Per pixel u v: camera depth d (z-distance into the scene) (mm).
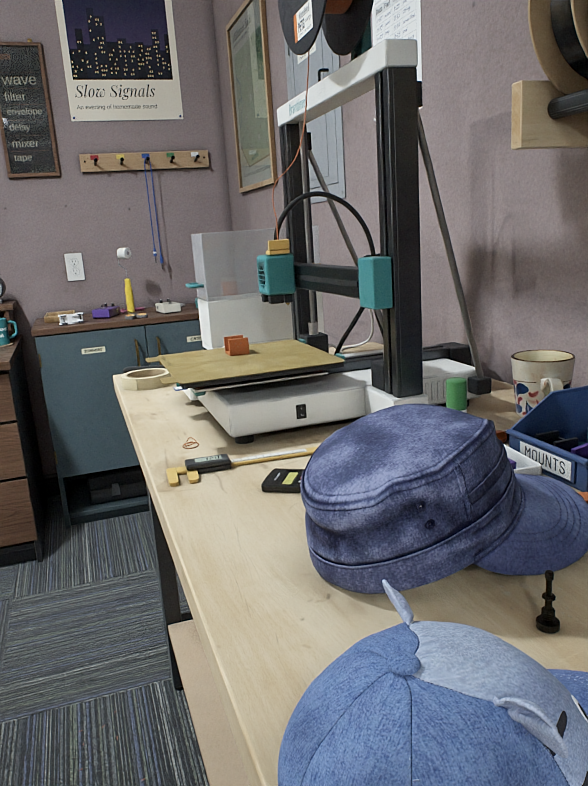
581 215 971
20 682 1716
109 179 2791
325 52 1741
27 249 2749
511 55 1066
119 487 2701
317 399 945
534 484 607
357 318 1249
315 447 885
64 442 2537
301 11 875
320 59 1778
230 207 2961
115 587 2155
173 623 1593
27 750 1482
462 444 509
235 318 1361
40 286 2795
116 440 2598
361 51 892
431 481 490
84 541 2505
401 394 883
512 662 315
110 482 2689
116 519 2683
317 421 953
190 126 2848
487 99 1140
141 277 2917
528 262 1098
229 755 1175
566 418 823
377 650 320
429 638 323
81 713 1587
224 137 2888
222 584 565
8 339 2494
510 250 1138
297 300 1222
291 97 2027
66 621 1980
